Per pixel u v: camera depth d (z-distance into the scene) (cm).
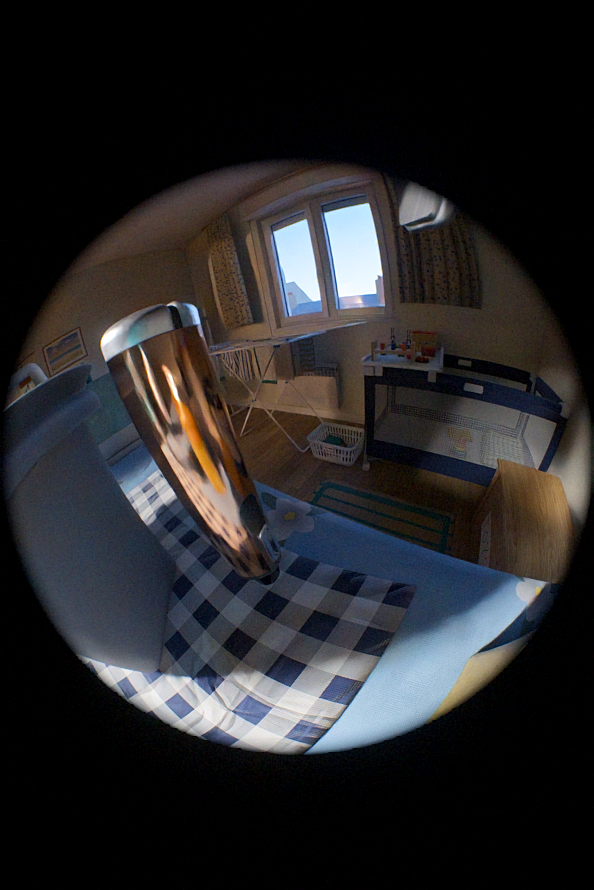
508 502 55.1
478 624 6.7
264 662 7.8
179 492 5.6
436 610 8.4
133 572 8.4
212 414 5.0
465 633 6.6
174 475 5.1
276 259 154.7
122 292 150.9
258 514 7.4
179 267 191.5
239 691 6.4
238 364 165.1
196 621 9.9
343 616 9.4
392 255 101.9
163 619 9.2
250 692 6.4
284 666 7.6
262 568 8.6
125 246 107.8
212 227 134.8
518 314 71.2
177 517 17.4
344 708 5.3
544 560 32.5
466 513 101.5
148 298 180.1
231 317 200.6
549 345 58.2
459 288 82.6
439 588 9.3
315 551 13.2
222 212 124.5
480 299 77.9
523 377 89.4
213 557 13.7
